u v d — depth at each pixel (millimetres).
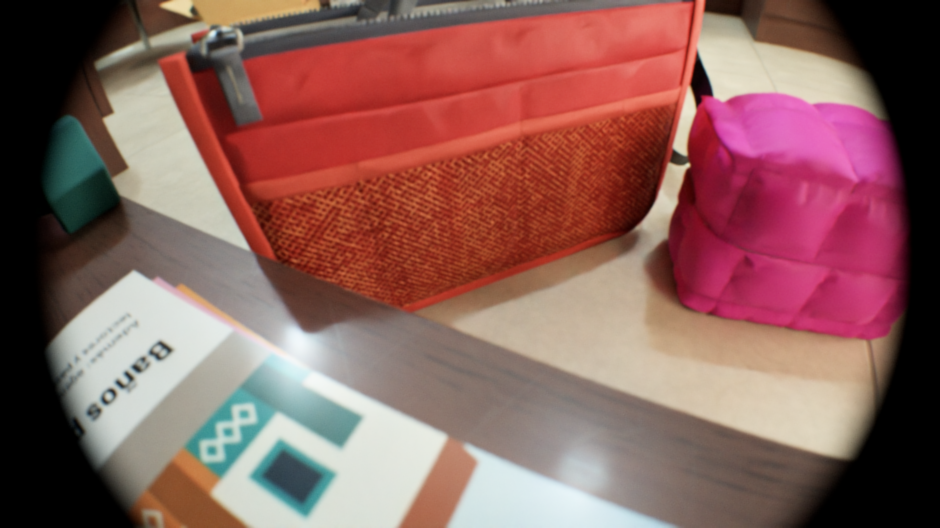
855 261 178
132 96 857
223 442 90
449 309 268
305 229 188
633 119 238
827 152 161
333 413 96
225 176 161
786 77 662
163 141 567
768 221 184
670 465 94
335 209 188
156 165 496
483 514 77
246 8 942
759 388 206
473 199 222
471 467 85
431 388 117
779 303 212
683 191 266
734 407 199
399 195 199
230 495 80
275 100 150
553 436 103
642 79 220
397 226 211
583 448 100
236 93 138
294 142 162
